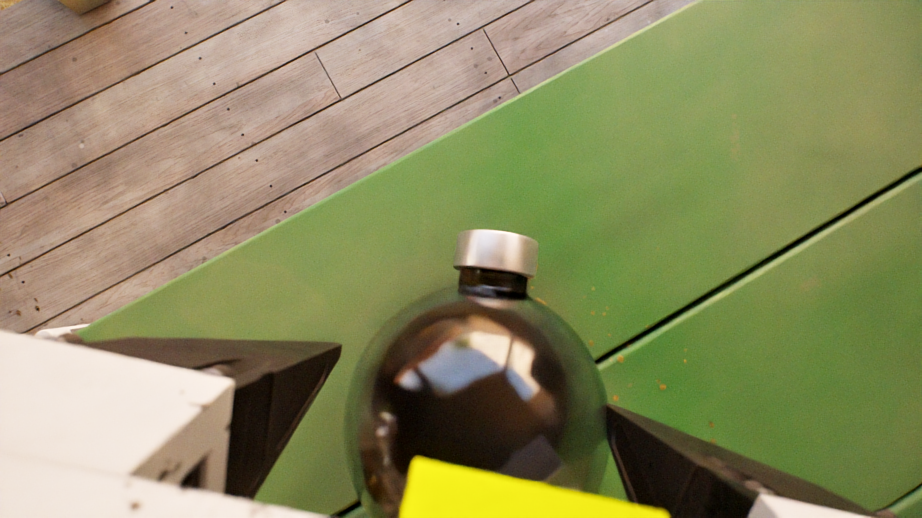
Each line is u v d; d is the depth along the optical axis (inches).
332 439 7.00
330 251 7.14
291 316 7.06
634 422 4.24
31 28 35.60
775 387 7.44
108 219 35.22
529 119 7.44
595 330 7.32
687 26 7.68
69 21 35.79
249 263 7.06
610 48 7.59
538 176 7.40
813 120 7.72
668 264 7.45
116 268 35.03
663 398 7.33
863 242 7.66
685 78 7.63
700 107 7.62
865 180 7.72
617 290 7.37
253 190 35.94
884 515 2.92
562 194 7.40
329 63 36.81
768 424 7.40
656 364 7.35
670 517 3.34
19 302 34.50
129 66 35.88
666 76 7.61
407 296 7.17
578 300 7.33
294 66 36.64
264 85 36.42
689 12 7.69
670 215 7.49
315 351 4.16
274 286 7.06
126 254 35.13
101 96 35.64
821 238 7.63
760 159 7.63
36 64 35.48
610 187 7.46
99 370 2.25
